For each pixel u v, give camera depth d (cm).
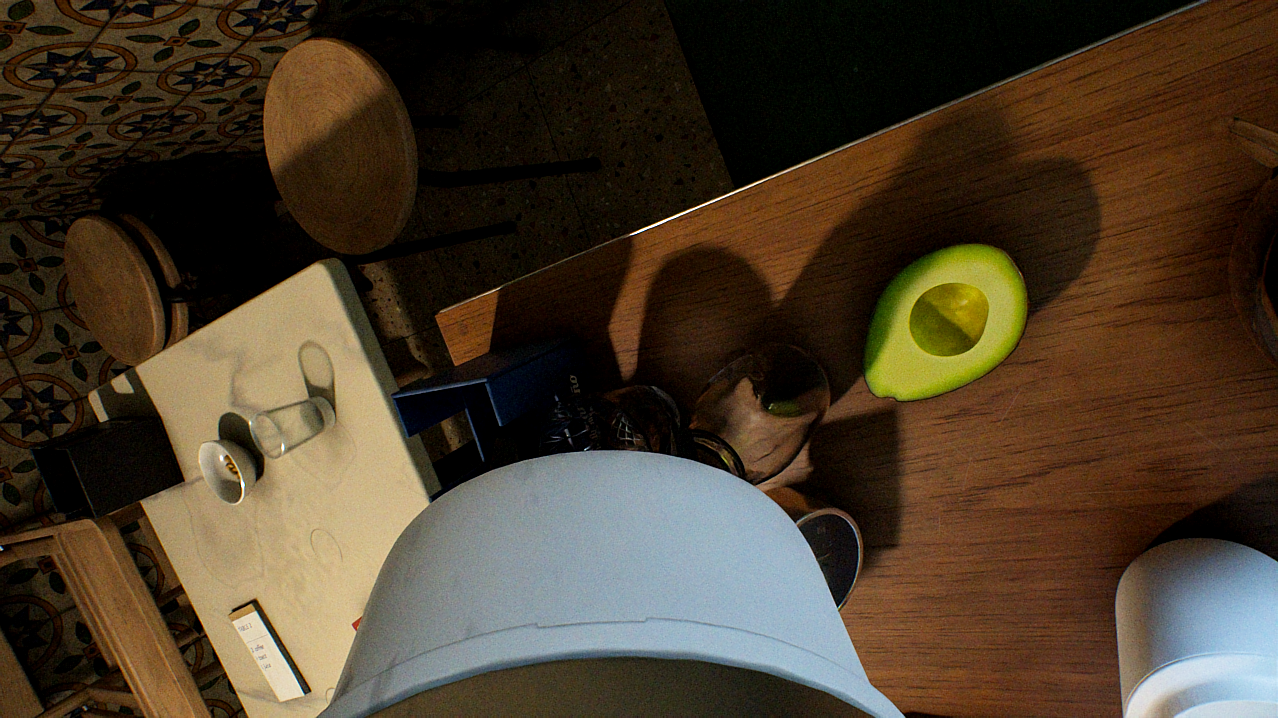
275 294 68.5
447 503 10.9
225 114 132.2
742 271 43.4
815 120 65.9
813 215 40.2
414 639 8.4
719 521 10.0
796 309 42.5
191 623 148.6
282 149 104.3
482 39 115.3
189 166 152.6
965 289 35.3
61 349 148.9
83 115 112.9
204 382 80.4
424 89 143.7
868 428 42.6
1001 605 41.9
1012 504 39.8
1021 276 32.7
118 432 84.0
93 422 150.9
